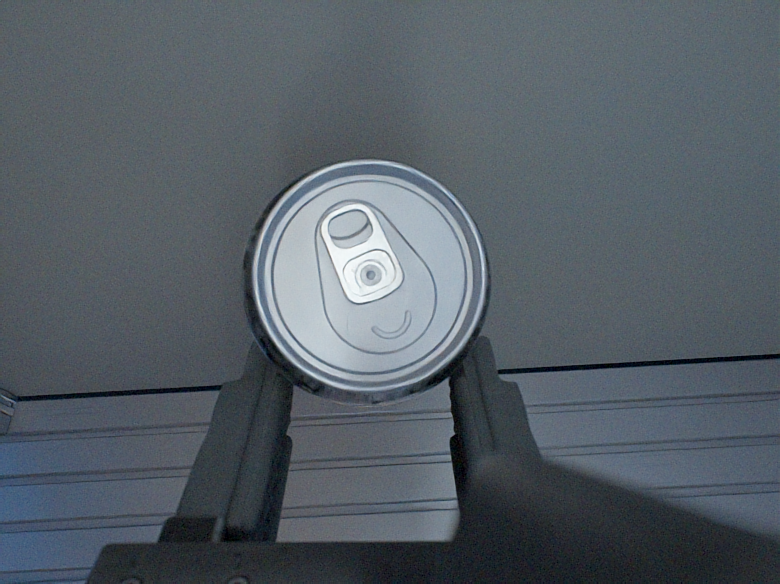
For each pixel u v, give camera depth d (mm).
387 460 538
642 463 516
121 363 508
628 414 539
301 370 129
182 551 98
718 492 512
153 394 567
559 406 557
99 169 287
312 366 134
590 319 471
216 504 118
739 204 338
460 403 150
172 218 325
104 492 522
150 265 368
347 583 94
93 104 250
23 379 532
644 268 400
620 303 447
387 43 229
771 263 402
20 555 498
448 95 255
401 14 218
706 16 225
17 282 379
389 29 224
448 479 516
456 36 228
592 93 257
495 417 142
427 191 141
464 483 153
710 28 230
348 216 138
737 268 406
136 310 421
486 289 135
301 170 294
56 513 514
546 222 345
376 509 517
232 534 116
